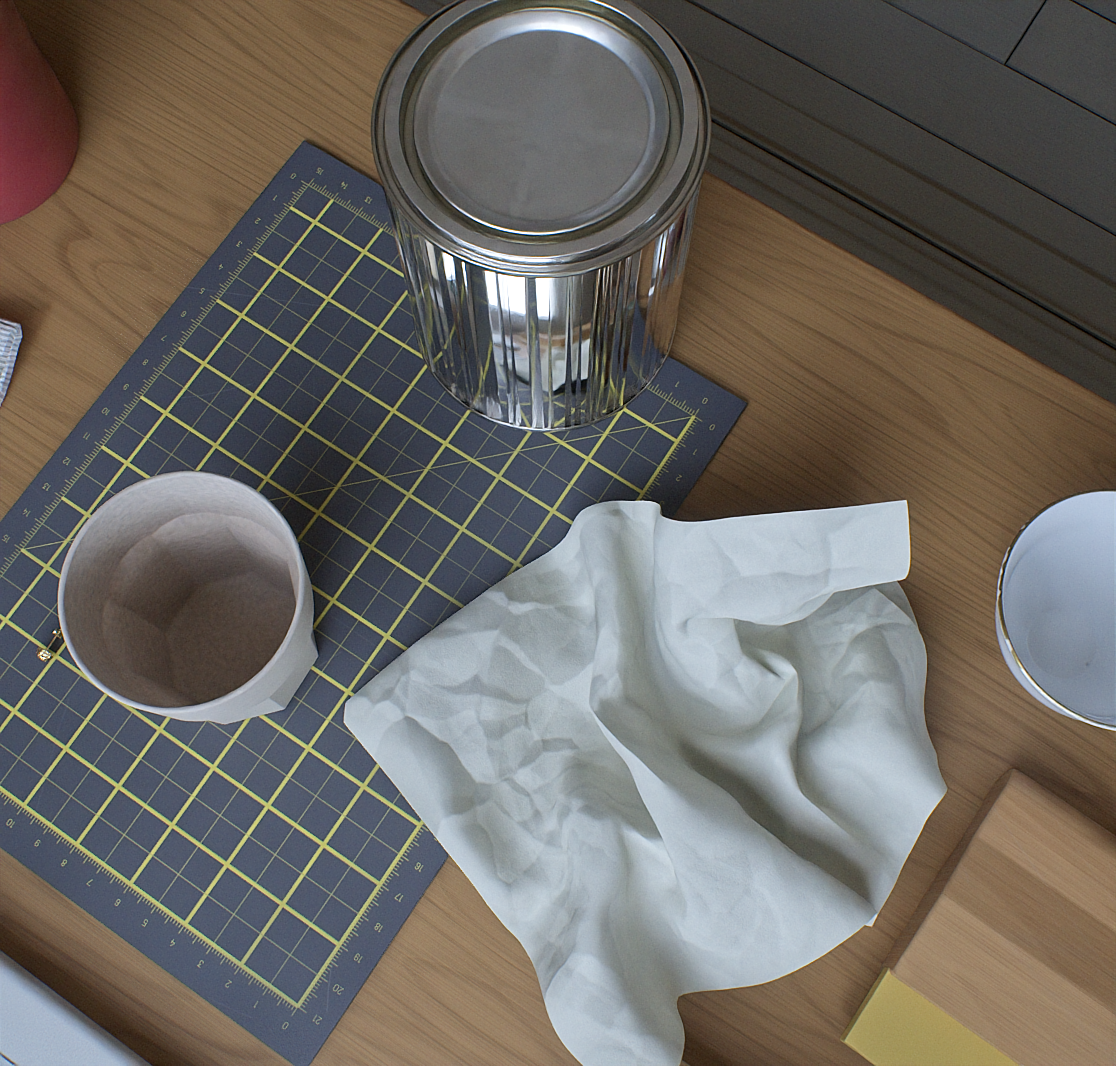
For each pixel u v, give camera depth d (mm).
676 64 454
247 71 630
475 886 516
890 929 519
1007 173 1550
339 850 528
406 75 459
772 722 512
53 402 586
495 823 521
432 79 461
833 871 509
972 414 576
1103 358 1482
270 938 520
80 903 525
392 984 517
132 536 498
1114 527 511
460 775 518
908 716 506
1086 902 500
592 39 464
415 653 536
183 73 631
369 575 559
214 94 627
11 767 540
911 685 515
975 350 584
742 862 481
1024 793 509
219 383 584
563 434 574
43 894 529
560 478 569
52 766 540
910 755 495
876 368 583
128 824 533
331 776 536
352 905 523
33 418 584
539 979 504
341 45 633
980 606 553
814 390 581
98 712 545
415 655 535
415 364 584
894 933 519
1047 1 1612
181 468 573
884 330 588
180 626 551
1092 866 502
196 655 548
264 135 620
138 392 583
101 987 519
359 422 577
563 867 515
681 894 494
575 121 457
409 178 449
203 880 526
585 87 460
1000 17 1606
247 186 613
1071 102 1573
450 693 529
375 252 599
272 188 609
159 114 625
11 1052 497
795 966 486
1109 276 1510
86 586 482
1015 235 1526
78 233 608
